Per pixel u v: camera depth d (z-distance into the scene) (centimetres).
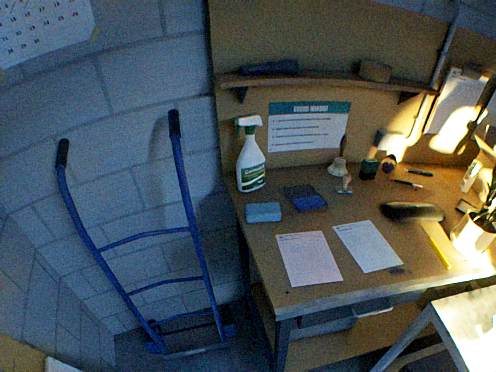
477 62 62.6
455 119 85.6
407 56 61.7
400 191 97.8
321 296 75.8
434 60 63.0
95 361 131.4
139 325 166.3
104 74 49.4
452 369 143.9
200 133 78.4
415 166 107.2
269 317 150.9
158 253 122.2
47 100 48.0
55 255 98.1
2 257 69.1
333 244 83.3
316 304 74.8
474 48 57.3
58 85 45.9
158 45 47.8
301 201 88.2
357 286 78.0
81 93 51.2
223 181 99.7
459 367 92.1
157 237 113.7
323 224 86.4
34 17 27.0
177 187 95.1
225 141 81.0
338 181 96.5
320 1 43.6
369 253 83.1
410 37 55.1
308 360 143.5
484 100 78.7
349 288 77.5
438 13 48.4
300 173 96.9
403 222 90.4
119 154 74.3
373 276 79.8
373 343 149.5
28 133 53.2
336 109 78.9
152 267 128.6
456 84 70.3
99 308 138.9
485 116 84.3
